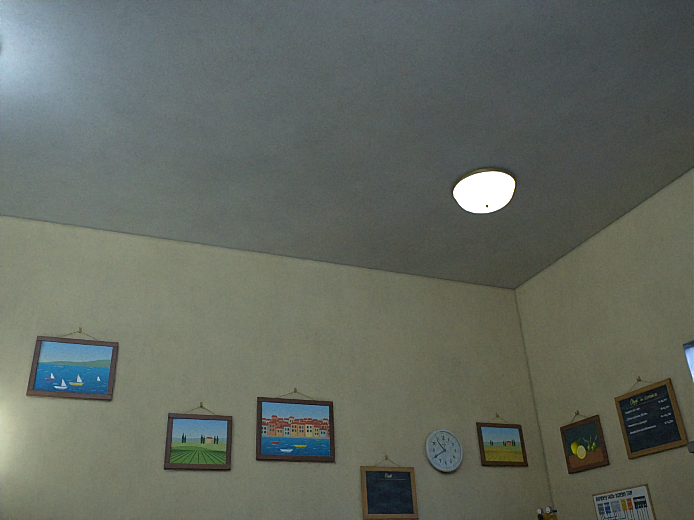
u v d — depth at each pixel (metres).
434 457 3.984
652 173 3.569
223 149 3.201
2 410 3.215
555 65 2.782
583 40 2.660
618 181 3.626
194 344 3.748
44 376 3.348
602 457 3.846
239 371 3.780
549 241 4.234
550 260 4.488
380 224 3.935
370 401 4.022
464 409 4.262
